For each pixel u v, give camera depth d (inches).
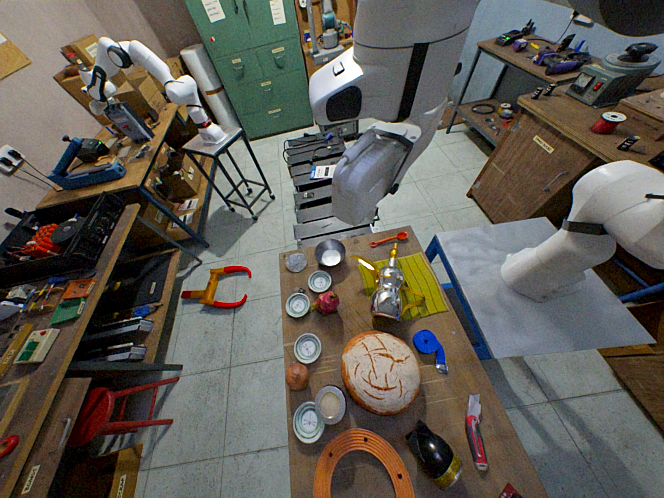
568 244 19.77
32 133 58.86
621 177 16.06
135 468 49.34
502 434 20.83
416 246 33.31
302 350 27.45
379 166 8.06
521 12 71.24
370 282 31.25
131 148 65.85
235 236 84.96
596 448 40.83
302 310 30.29
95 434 39.99
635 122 38.79
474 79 95.34
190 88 54.83
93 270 43.67
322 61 81.29
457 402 22.62
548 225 30.60
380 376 21.66
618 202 15.97
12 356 35.87
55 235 45.31
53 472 31.82
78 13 79.86
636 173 15.65
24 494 28.82
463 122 101.08
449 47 5.52
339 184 7.60
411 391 21.40
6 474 27.24
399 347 23.47
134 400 58.21
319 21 97.27
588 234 18.92
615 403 43.66
